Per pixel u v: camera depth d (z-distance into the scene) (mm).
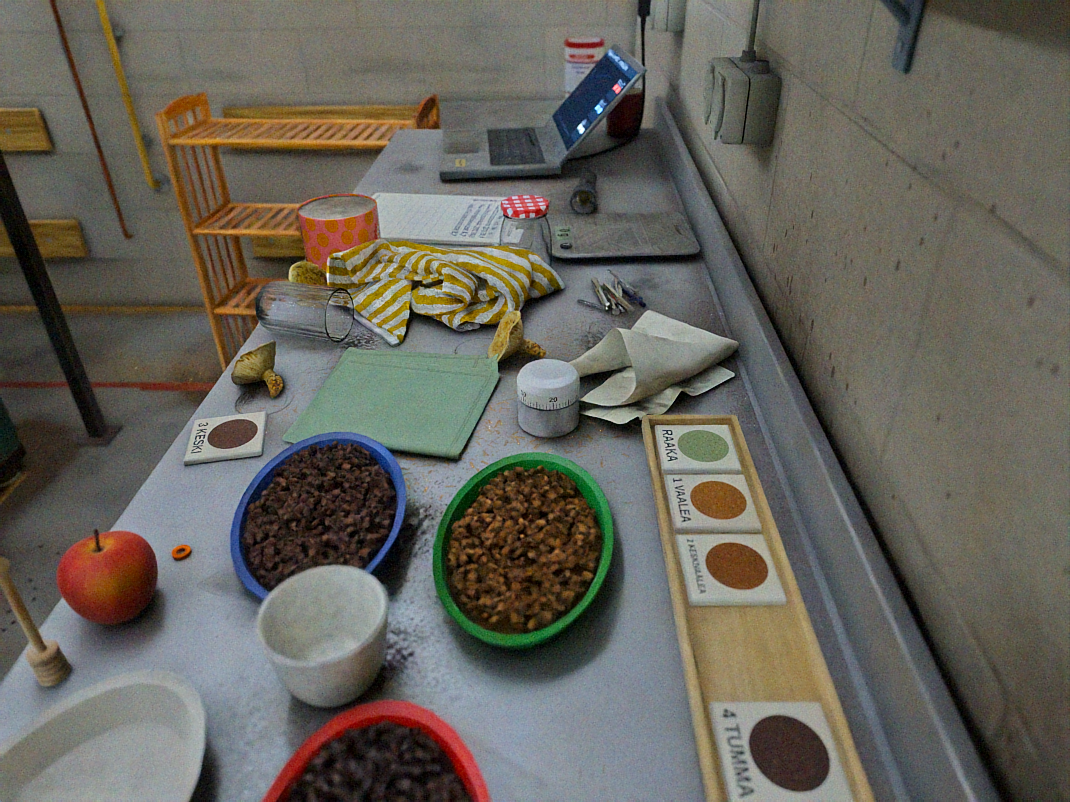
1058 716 361
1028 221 386
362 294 995
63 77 2638
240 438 768
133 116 2639
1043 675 372
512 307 967
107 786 471
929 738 432
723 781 467
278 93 2643
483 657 550
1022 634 389
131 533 581
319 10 2499
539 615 545
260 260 2979
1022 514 390
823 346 689
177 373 2661
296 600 528
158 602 598
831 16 674
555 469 692
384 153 1643
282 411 819
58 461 2251
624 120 1691
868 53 591
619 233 1186
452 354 910
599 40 2368
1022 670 389
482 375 864
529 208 1044
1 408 2122
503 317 907
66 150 2773
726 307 975
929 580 488
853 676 532
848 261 630
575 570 586
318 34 2538
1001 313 410
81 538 1976
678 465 715
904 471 525
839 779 460
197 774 447
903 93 530
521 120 2364
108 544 566
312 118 2657
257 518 633
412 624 576
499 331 909
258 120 2256
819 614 578
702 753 472
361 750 459
